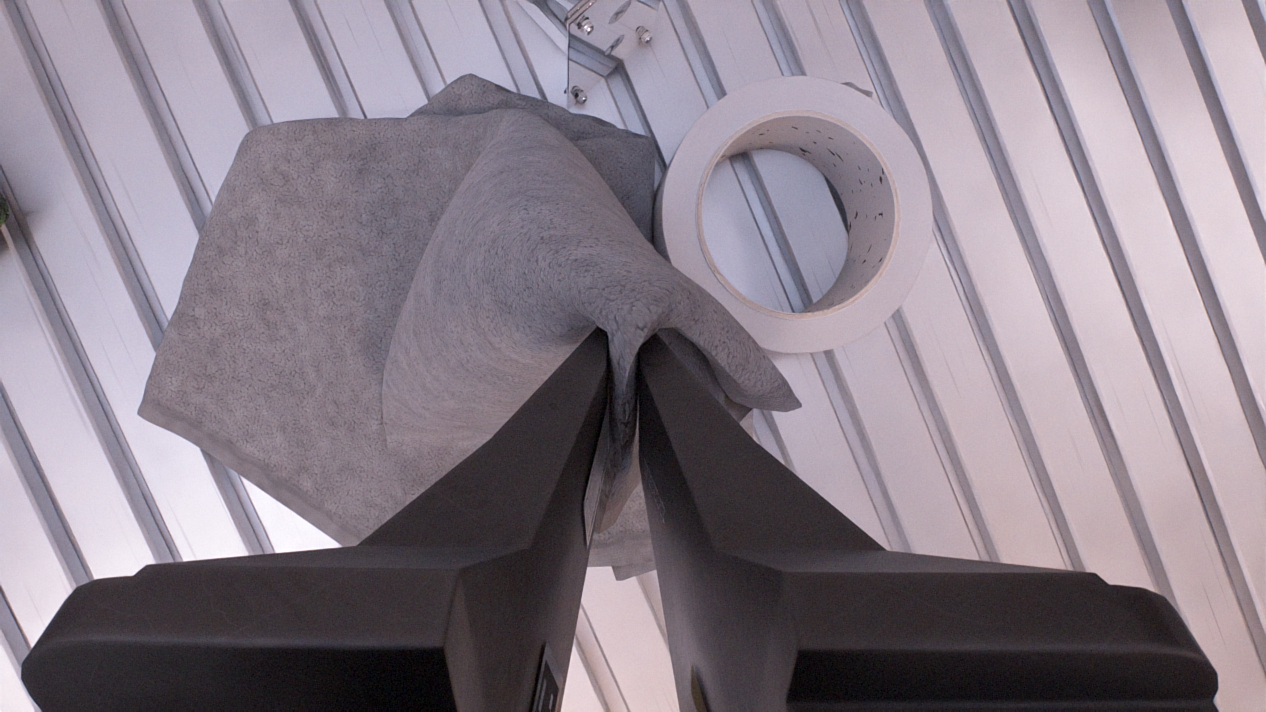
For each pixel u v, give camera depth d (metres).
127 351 0.333
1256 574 0.377
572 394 0.102
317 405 0.333
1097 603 0.051
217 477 0.339
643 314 0.113
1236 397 0.373
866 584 0.052
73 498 0.333
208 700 0.052
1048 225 0.363
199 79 0.332
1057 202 0.363
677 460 0.089
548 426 0.095
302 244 0.320
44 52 0.338
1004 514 0.366
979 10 0.358
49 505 0.340
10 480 0.331
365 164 0.322
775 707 0.055
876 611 0.050
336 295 0.323
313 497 0.338
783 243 0.357
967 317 0.362
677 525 0.092
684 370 0.109
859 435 0.368
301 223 0.319
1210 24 0.367
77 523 0.333
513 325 0.153
